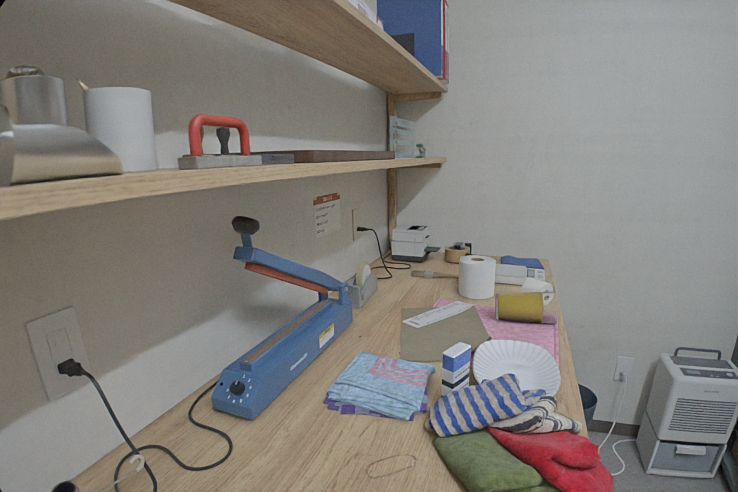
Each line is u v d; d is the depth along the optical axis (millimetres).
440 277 1362
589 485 447
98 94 400
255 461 540
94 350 527
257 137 854
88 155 277
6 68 379
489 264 1130
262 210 891
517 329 941
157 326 635
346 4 641
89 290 517
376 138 1557
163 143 621
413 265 1526
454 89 1571
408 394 660
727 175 1275
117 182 290
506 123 1531
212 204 741
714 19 1157
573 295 1593
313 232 1123
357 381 702
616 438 1629
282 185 959
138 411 601
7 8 355
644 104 1332
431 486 492
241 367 671
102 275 536
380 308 1101
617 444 1591
